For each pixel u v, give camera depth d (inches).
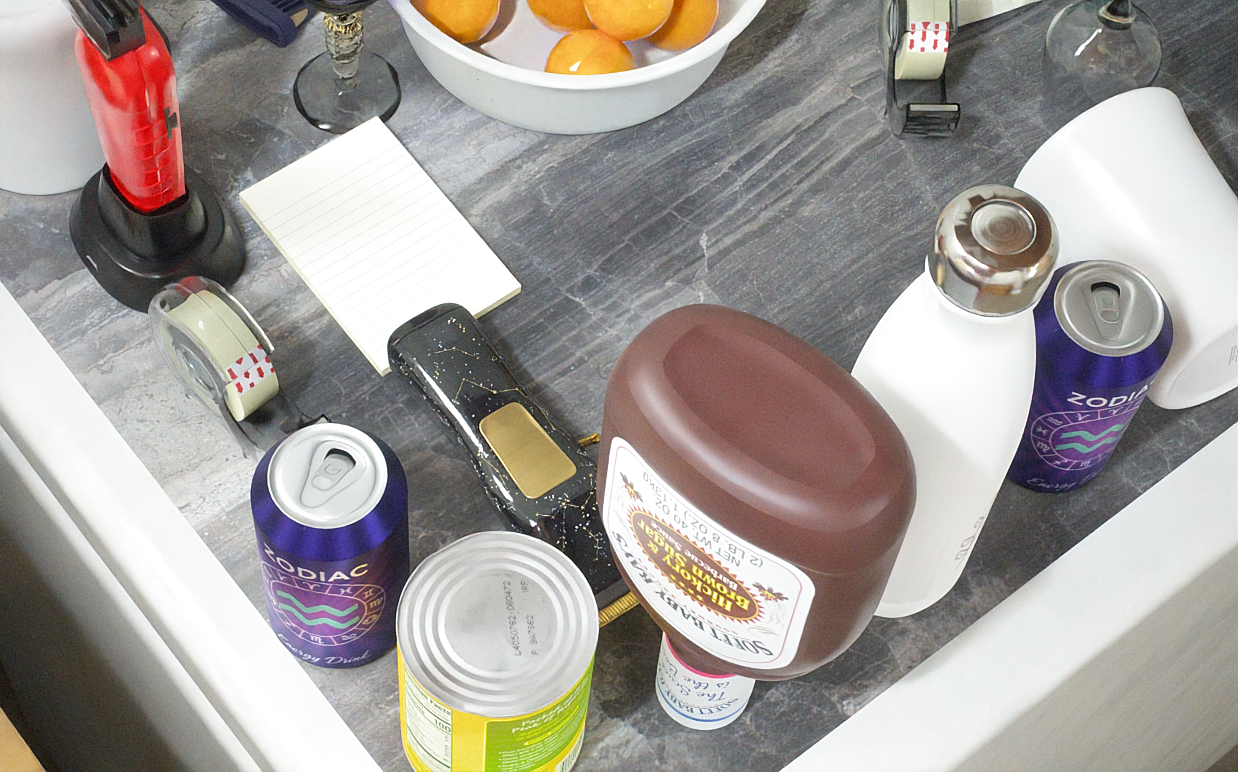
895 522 29.85
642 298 41.78
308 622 36.08
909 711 38.13
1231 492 40.62
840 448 29.77
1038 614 39.17
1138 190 39.77
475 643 33.85
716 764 37.38
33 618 53.72
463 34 43.30
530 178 42.95
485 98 42.65
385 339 40.73
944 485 34.25
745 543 30.23
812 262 42.42
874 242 42.73
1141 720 52.16
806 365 30.33
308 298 41.32
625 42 44.63
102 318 40.83
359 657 37.31
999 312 31.01
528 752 34.80
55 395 40.05
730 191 43.10
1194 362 39.36
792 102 44.25
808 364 30.34
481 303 41.25
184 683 40.96
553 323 41.39
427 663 33.66
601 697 37.83
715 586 31.77
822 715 37.93
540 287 41.76
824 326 41.74
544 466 38.37
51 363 40.36
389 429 40.08
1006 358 32.23
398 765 37.02
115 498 39.16
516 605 34.20
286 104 43.44
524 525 37.90
